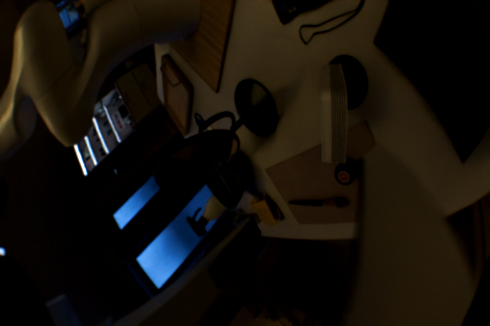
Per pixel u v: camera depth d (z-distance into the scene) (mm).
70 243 1259
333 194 307
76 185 1969
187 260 2465
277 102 314
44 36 107
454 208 78
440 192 108
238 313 2325
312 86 243
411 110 131
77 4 1468
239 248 68
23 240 455
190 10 297
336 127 132
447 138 86
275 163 410
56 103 162
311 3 163
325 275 1976
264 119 347
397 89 139
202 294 53
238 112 406
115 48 223
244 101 362
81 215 1876
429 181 126
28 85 109
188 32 353
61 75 159
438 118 87
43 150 1431
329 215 343
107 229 2147
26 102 129
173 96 679
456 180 75
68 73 173
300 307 2322
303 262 2284
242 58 322
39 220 827
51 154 1678
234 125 308
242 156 511
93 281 1288
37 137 1326
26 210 653
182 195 2854
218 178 580
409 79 110
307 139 302
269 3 221
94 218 1973
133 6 218
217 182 577
